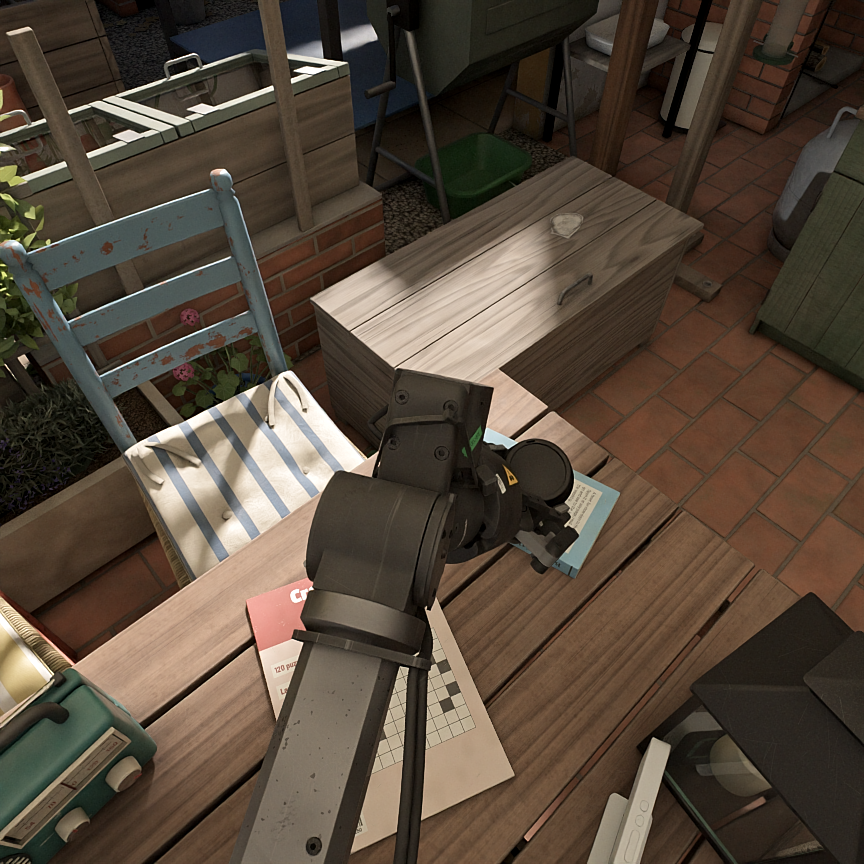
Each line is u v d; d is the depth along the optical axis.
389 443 0.340
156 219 1.034
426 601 0.293
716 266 2.353
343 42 2.910
